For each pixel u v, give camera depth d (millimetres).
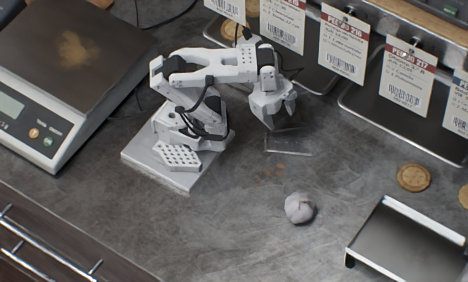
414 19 1525
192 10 2062
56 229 1921
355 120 1911
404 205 1740
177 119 1816
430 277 1679
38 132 1853
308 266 1751
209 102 1763
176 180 1834
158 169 1847
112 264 1880
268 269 1749
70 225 1806
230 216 1806
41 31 1941
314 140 1889
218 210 1813
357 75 1655
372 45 2005
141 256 1767
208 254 1767
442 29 1514
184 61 1689
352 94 1940
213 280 1740
